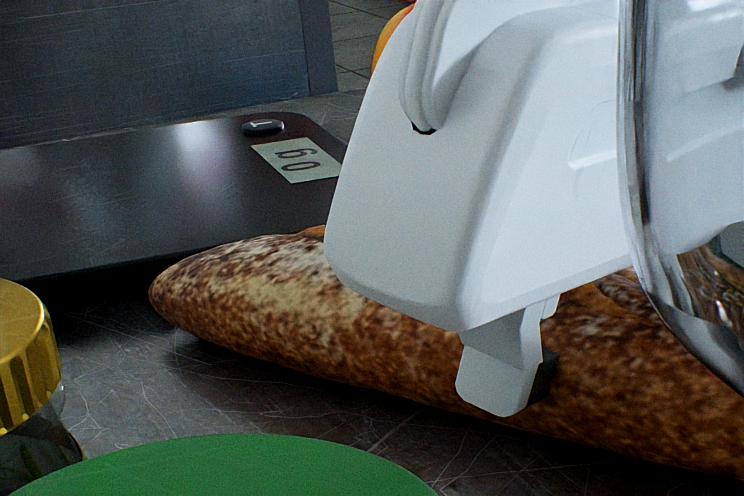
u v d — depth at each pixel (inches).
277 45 71.13
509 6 10.32
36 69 66.60
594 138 11.31
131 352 17.20
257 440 7.60
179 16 68.41
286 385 16.04
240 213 19.95
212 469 7.33
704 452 12.94
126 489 7.20
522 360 12.79
